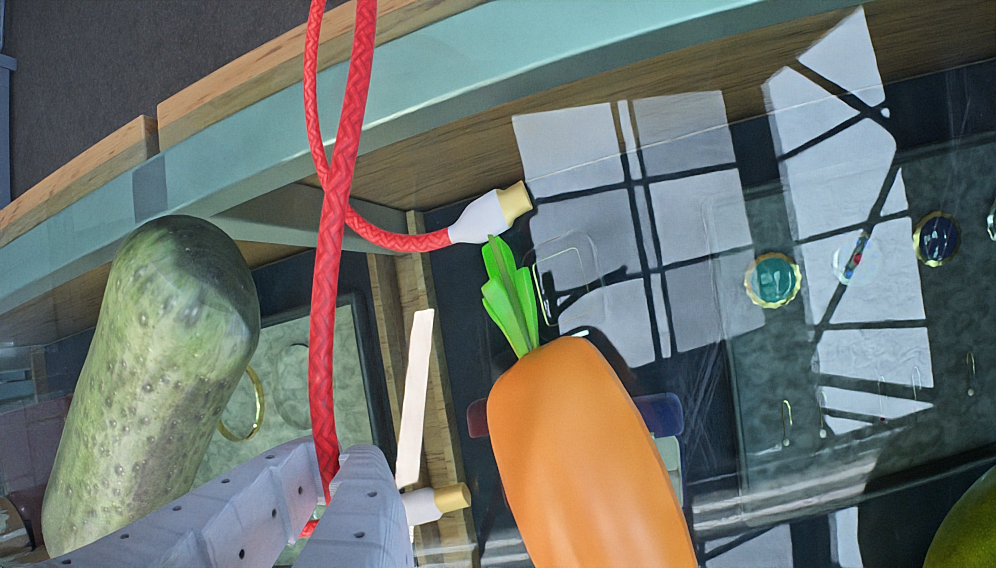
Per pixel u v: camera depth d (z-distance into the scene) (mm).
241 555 90
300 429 516
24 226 275
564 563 136
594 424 140
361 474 96
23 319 488
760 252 417
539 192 472
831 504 385
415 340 526
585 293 417
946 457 372
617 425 141
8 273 276
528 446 142
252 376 532
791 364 410
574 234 422
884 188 389
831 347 401
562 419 140
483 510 485
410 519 183
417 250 184
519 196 173
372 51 116
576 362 147
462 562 514
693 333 438
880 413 389
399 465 507
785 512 396
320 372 103
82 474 173
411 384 518
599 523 133
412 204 479
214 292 172
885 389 388
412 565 91
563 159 452
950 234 365
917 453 380
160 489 185
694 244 438
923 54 348
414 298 526
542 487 139
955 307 372
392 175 383
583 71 202
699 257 437
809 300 406
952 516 125
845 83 393
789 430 410
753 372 418
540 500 139
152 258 165
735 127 428
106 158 252
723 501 430
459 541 514
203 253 174
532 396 143
